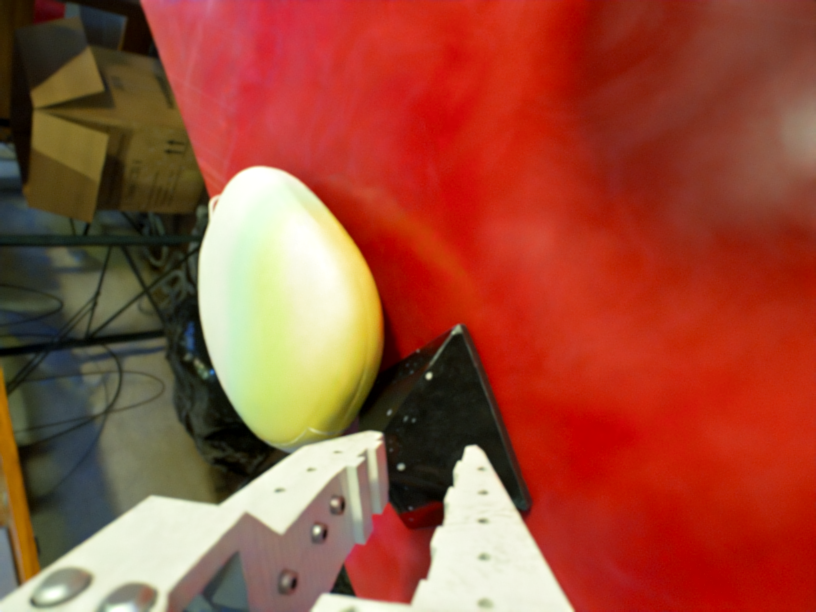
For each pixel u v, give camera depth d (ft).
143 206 6.529
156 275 8.175
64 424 6.375
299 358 0.479
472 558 0.251
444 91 0.468
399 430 0.453
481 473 0.342
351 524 0.367
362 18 0.538
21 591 0.195
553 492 0.426
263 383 0.518
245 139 0.741
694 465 0.344
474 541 0.265
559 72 0.386
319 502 0.320
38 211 7.632
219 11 0.763
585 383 0.396
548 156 0.400
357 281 0.479
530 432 0.437
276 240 0.512
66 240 4.809
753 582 0.324
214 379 5.306
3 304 6.709
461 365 0.460
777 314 0.302
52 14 8.026
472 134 0.450
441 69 0.468
